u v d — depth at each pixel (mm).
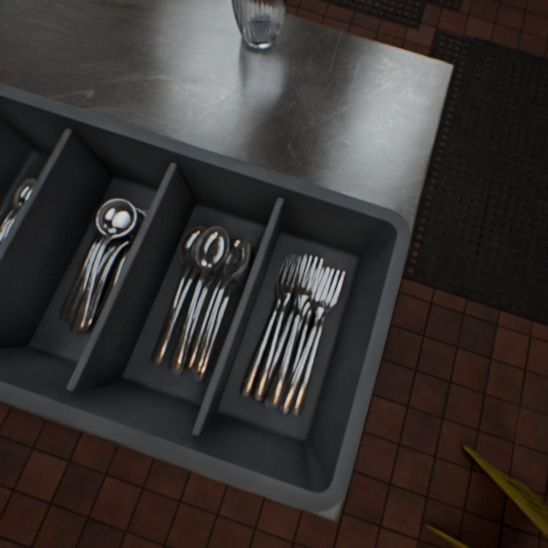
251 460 264
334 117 437
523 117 1518
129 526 1097
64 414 252
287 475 259
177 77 442
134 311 325
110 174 392
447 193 1415
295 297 367
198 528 1104
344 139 430
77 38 449
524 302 1320
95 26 455
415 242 1365
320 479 264
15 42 444
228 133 426
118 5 464
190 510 1115
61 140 310
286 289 368
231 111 433
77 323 331
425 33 1612
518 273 1347
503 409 1230
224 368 277
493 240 1375
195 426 260
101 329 274
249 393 346
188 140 421
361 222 314
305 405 350
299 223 358
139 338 359
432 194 1412
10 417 1157
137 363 353
